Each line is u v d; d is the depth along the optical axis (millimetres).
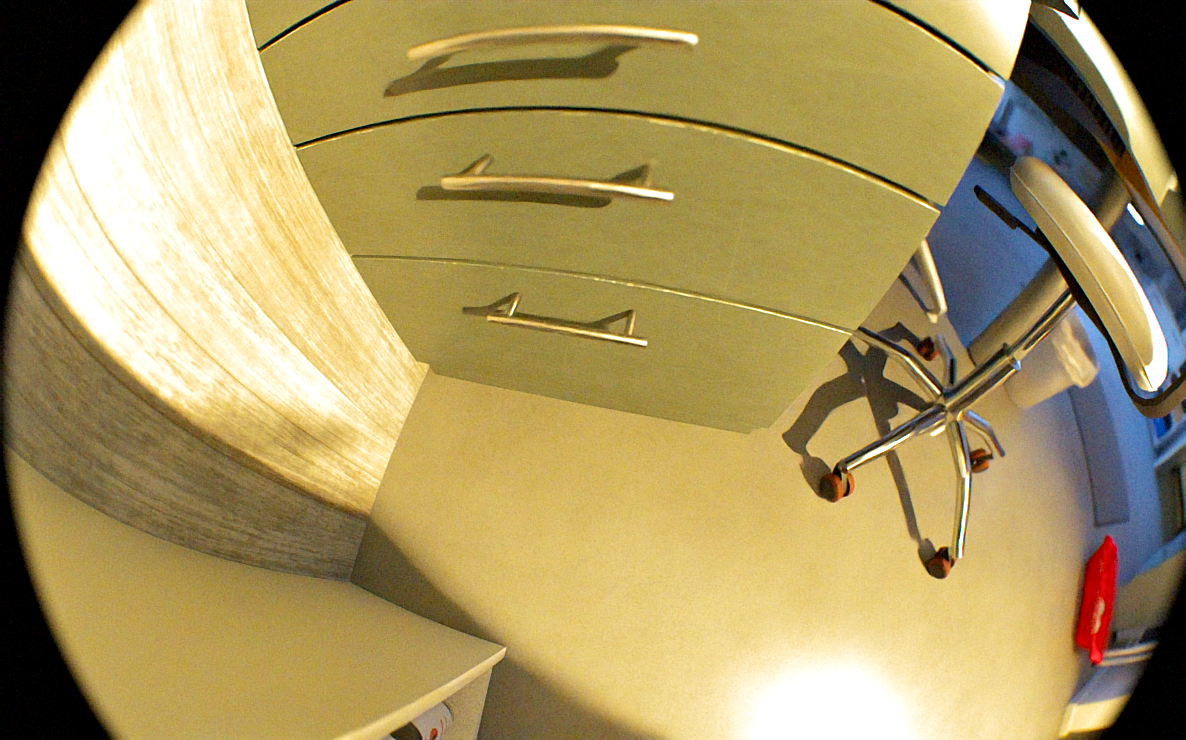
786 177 219
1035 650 287
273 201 240
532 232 316
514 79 191
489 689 392
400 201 298
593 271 346
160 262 131
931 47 93
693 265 314
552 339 459
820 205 228
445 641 357
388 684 183
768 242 272
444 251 353
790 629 436
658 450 580
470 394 622
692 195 253
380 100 202
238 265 222
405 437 578
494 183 228
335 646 201
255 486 278
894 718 324
